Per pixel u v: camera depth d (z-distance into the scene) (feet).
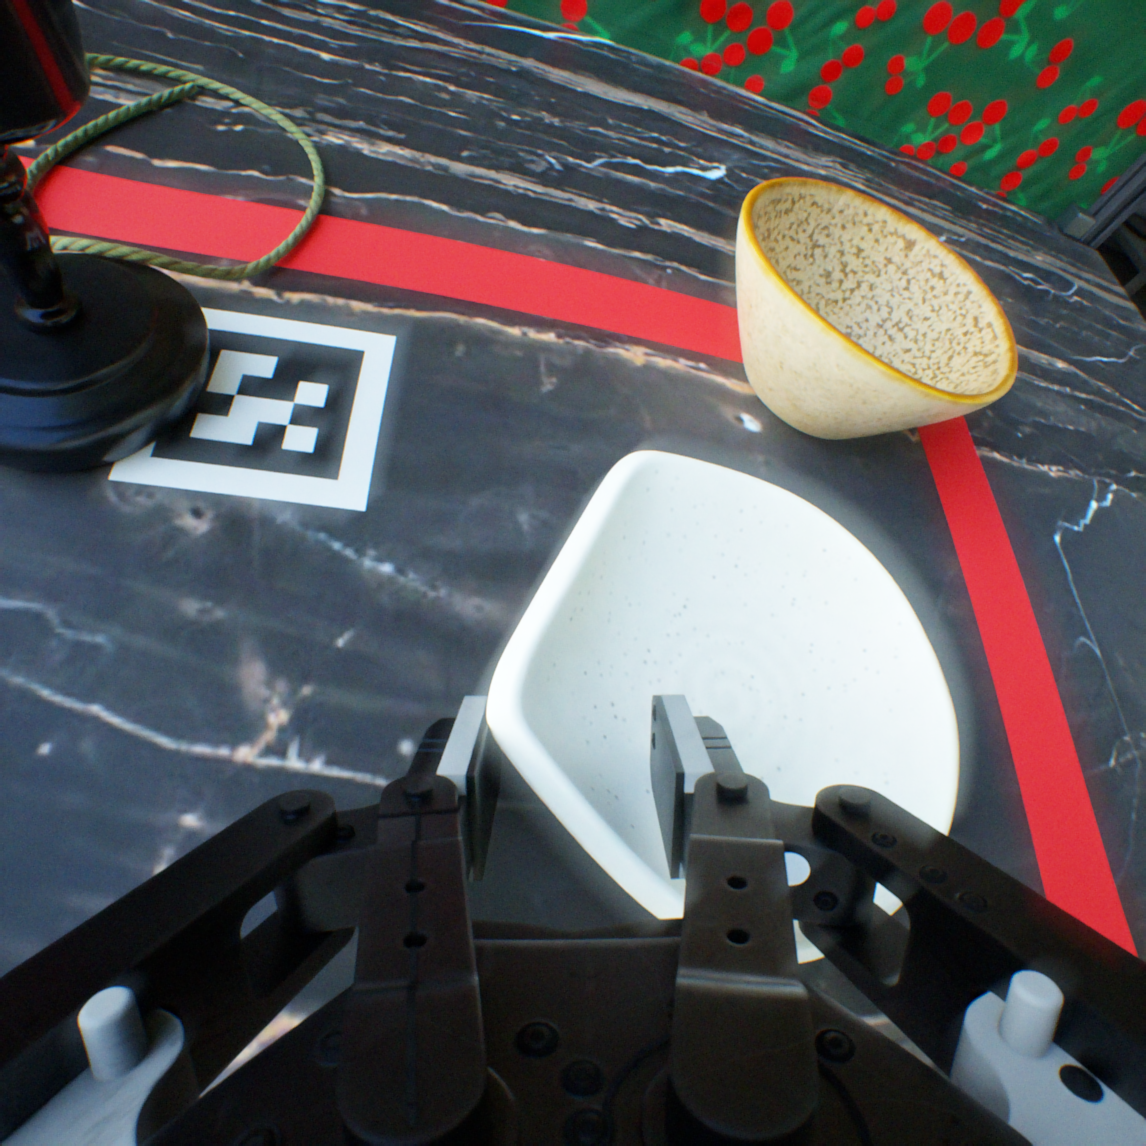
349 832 0.327
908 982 0.271
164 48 0.835
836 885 0.319
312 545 0.555
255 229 0.712
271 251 0.702
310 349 0.651
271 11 0.962
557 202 0.903
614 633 0.543
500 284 0.780
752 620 0.602
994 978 0.230
